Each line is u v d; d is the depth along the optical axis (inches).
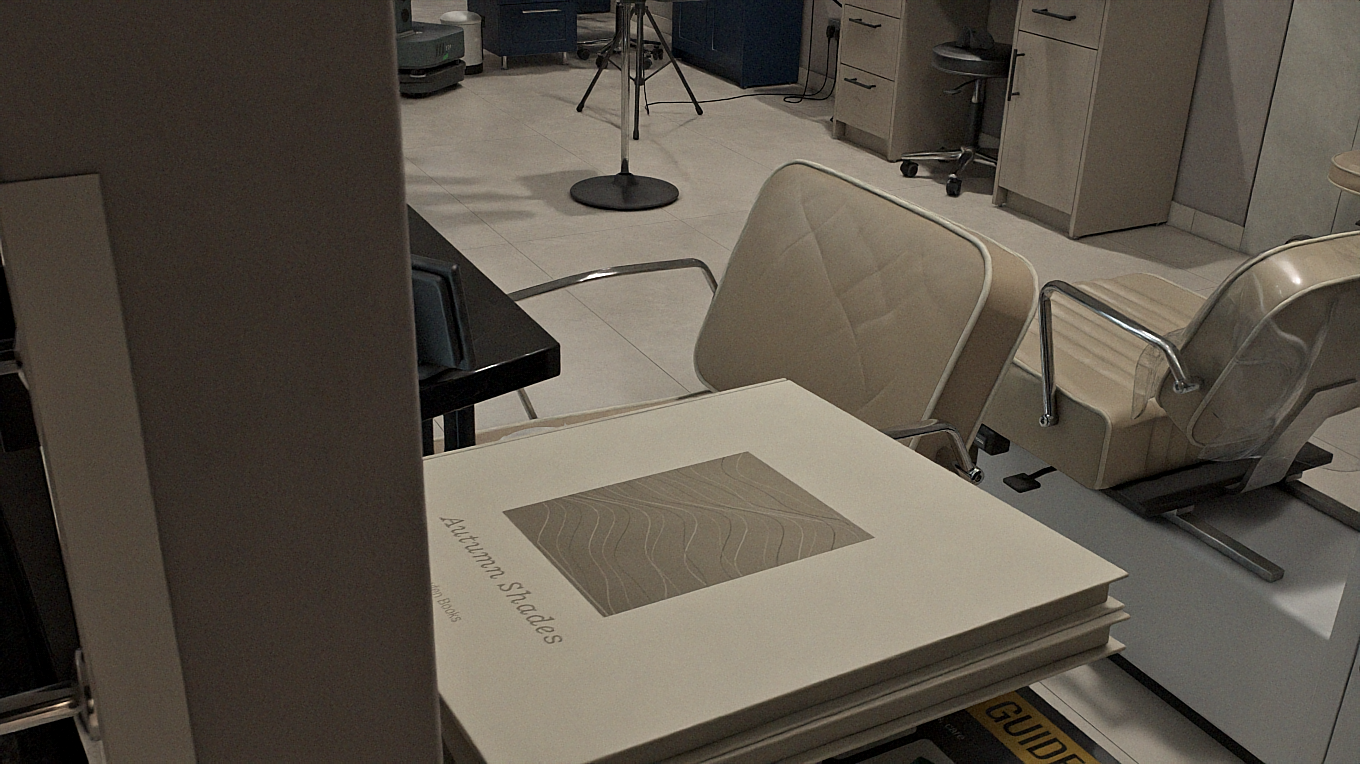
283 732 19.34
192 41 15.07
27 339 15.46
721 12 245.61
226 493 17.44
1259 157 161.47
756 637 24.96
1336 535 81.29
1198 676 80.84
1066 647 26.97
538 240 163.83
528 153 200.13
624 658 24.33
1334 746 70.83
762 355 69.59
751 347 70.40
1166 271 159.24
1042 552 27.94
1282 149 158.39
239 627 18.32
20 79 14.41
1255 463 80.23
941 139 203.02
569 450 32.89
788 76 247.39
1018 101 172.89
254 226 16.23
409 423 18.30
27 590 49.80
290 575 18.37
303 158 16.18
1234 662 78.09
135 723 18.09
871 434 33.70
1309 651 73.14
